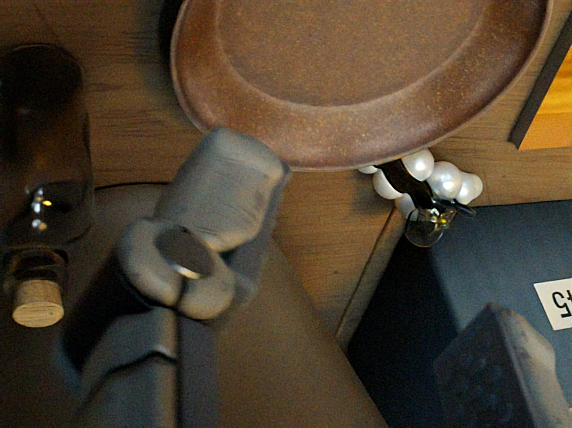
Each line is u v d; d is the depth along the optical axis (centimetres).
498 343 11.3
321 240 42.5
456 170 38.2
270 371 27.6
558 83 37.4
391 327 47.1
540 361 11.2
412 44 32.5
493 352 11.3
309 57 30.8
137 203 31.9
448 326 40.4
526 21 32.0
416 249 43.5
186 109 27.5
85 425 5.6
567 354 41.0
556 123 40.1
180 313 6.6
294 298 33.2
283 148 32.4
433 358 42.1
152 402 5.3
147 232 6.8
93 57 27.1
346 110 34.0
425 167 36.6
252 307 30.1
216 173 9.1
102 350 6.1
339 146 34.0
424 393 43.3
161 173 33.4
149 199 32.3
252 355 27.8
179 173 9.9
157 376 5.5
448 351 12.2
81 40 26.3
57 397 23.9
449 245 42.9
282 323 30.6
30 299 20.6
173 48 25.1
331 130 33.8
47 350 25.5
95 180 32.1
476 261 42.9
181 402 5.5
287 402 26.8
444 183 37.6
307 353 30.2
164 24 27.3
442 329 41.0
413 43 32.5
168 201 8.2
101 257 29.0
